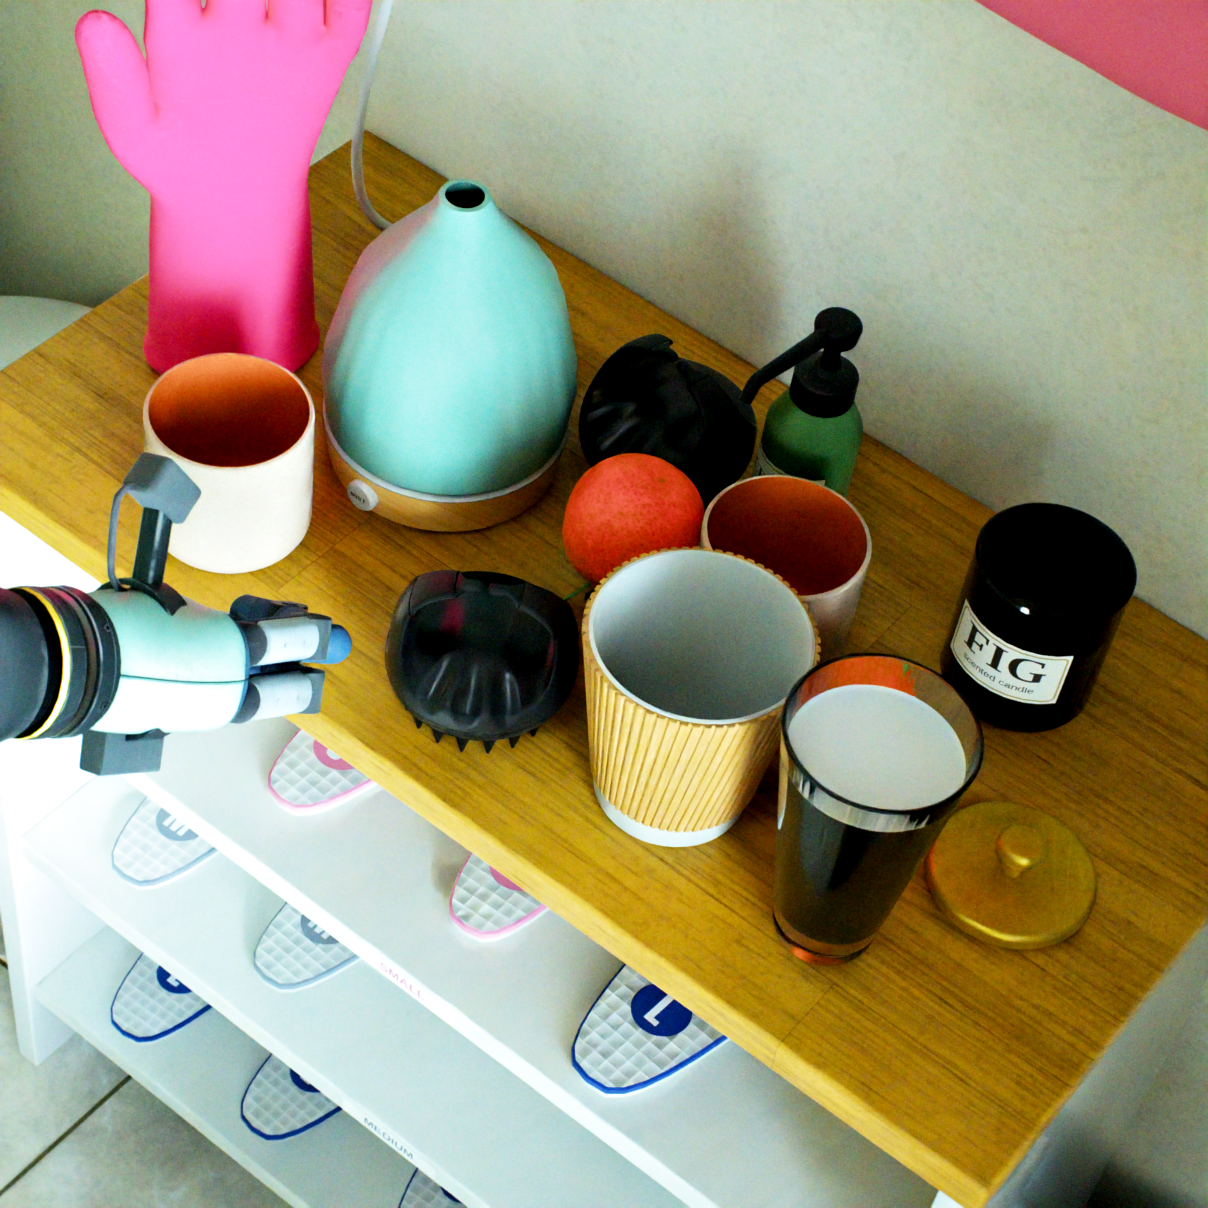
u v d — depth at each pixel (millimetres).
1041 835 1143
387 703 1197
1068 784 1209
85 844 1557
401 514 1259
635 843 1160
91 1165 1711
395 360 1195
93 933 1711
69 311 1709
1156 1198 1589
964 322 1262
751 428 1270
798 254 1309
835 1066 1094
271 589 1235
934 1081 1094
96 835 1562
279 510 1209
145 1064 1653
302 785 1383
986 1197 1066
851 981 1123
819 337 1185
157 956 1521
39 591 962
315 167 1443
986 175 1199
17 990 1691
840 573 1234
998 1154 1074
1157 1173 1573
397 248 1191
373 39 1324
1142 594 1293
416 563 1256
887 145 1227
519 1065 1301
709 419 1247
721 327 1378
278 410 1246
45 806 1561
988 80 1166
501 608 1176
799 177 1277
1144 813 1202
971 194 1212
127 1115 1738
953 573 1290
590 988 1329
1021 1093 1095
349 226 1414
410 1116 1459
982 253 1229
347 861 1365
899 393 1321
